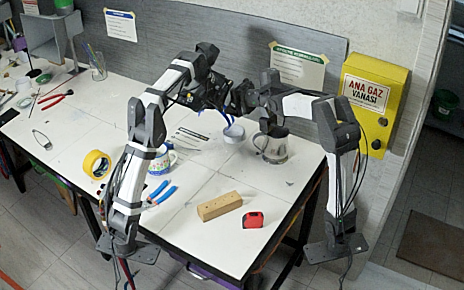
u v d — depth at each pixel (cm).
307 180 132.2
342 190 95.3
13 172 218.7
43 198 228.6
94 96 176.8
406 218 214.2
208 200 125.5
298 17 122.9
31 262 189.2
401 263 189.3
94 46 190.7
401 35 106.0
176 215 120.5
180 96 118.9
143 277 187.1
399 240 201.8
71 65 204.6
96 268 189.9
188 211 121.8
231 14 134.9
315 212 172.0
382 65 111.3
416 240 199.9
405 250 194.8
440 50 100.6
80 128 156.9
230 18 136.2
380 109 111.6
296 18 123.5
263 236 113.9
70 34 176.9
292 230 188.5
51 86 186.7
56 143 149.1
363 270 188.0
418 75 108.7
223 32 141.7
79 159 141.3
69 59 211.1
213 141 149.2
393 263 189.8
